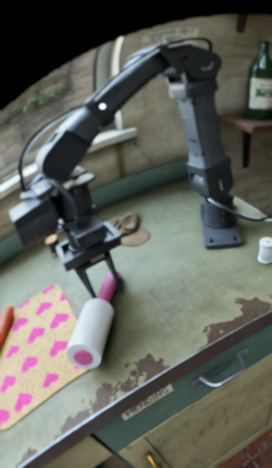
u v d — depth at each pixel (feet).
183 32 0.941
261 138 2.589
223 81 1.755
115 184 2.064
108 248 1.340
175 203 2.162
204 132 1.250
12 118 2.437
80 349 1.207
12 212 0.916
